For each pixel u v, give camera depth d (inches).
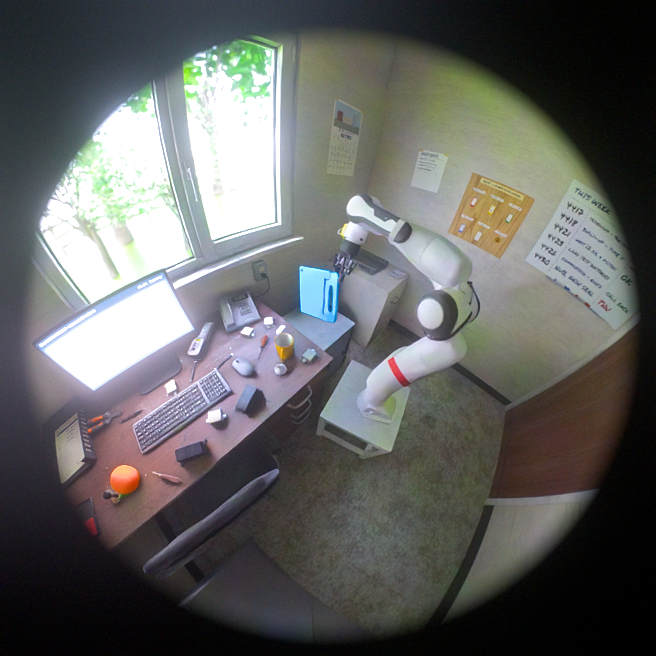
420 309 15.34
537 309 37.28
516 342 46.03
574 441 22.50
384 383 22.49
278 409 26.03
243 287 40.85
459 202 38.59
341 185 43.60
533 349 42.50
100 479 13.02
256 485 14.20
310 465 43.18
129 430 18.92
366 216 18.36
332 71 19.16
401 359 21.56
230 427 22.97
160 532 22.33
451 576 23.11
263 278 42.10
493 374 57.08
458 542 29.16
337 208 48.48
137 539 16.25
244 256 34.25
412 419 54.11
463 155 30.63
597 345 26.47
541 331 38.64
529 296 37.62
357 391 37.29
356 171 43.78
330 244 56.58
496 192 30.61
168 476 16.44
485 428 52.11
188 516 29.09
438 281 15.79
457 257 13.57
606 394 19.38
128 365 20.55
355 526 33.57
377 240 62.88
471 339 57.76
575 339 31.32
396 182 46.20
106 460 15.00
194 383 25.59
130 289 16.90
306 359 31.36
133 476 13.83
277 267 45.65
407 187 45.18
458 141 29.13
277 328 36.29
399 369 21.54
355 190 48.82
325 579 24.48
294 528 32.22
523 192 26.53
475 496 37.30
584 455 18.16
